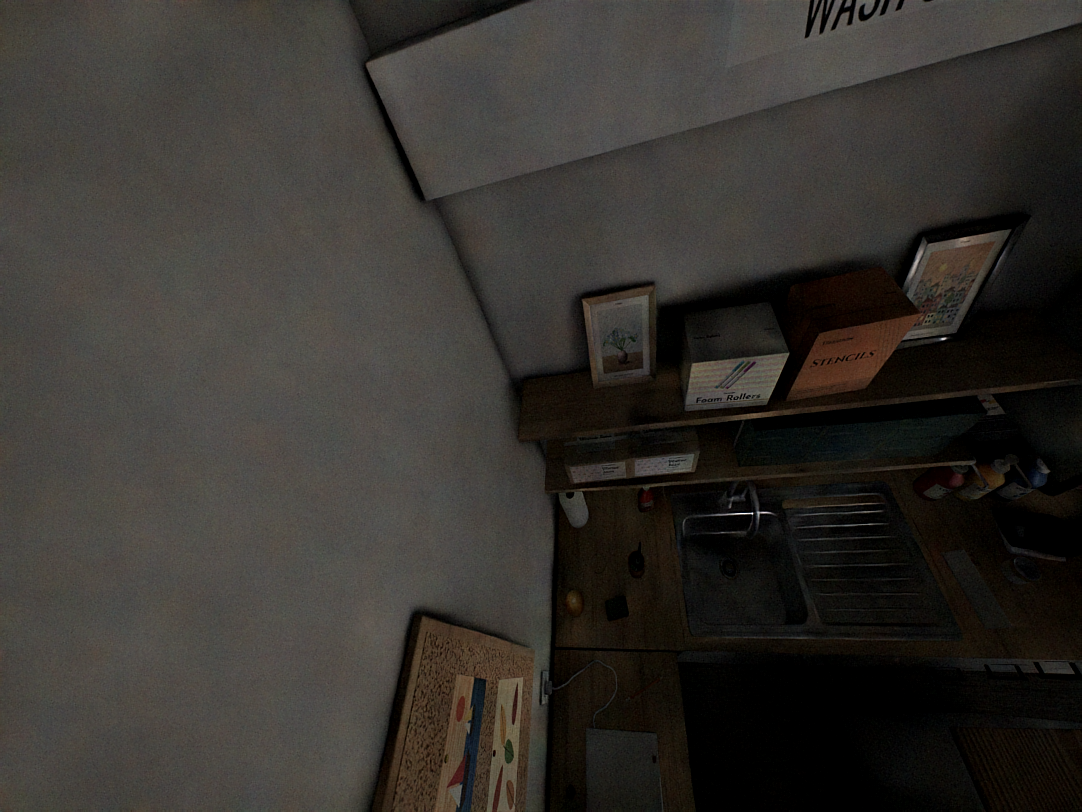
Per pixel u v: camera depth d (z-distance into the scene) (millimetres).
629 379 982
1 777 187
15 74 208
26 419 203
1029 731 1063
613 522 1570
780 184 663
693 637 1283
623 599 1372
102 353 235
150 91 270
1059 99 556
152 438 257
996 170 633
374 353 498
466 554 729
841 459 1076
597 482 1233
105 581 228
